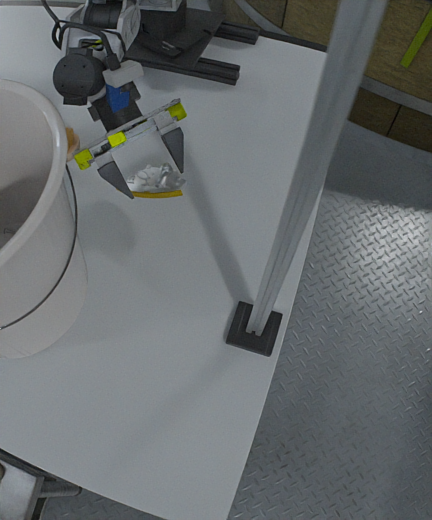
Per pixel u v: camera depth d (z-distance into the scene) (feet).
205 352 1.892
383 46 4.881
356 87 0.710
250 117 2.523
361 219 5.076
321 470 3.810
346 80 0.706
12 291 1.316
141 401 1.786
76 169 2.319
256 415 1.774
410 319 4.520
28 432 1.697
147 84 2.637
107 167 1.932
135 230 2.155
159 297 2.001
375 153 5.559
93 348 1.882
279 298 2.015
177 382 1.828
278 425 4.006
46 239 1.339
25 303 1.434
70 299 1.761
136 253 2.098
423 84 5.046
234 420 1.762
